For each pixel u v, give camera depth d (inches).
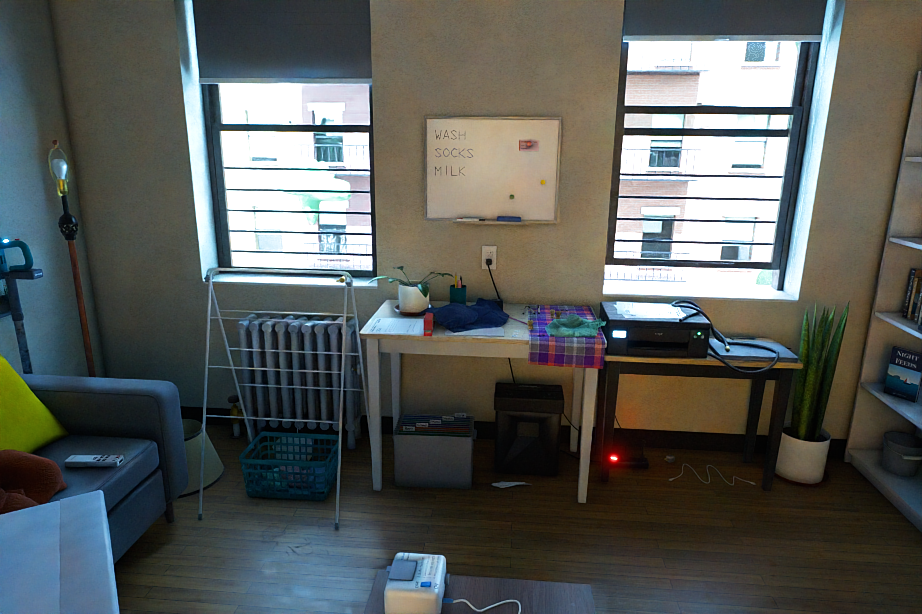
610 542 95.50
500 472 114.59
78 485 77.53
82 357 124.75
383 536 96.31
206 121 123.02
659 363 105.82
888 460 110.67
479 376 124.49
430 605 56.00
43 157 112.72
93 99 116.78
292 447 121.11
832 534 98.07
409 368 125.40
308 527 98.32
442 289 120.42
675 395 121.83
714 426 122.79
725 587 86.14
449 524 99.50
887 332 113.03
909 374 106.89
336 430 122.44
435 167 114.15
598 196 113.13
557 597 60.53
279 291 123.56
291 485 107.68
